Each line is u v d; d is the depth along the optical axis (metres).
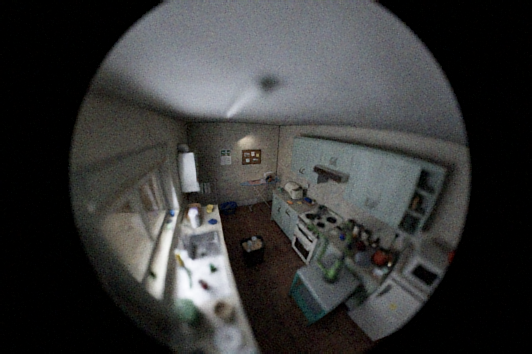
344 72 0.335
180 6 0.093
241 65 0.369
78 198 0.090
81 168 0.097
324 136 2.175
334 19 0.134
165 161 1.369
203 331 0.491
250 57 0.317
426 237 0.759
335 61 0.284
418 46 0.098
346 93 0.523
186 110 1.165
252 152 3.469
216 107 1.144
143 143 0.760
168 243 1.025
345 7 0.099
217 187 3.345
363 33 0.144
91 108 0.224
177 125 1.776
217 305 0.696
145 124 0.769
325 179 2.156
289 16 0.149
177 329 0.244
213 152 3.024
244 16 0.150
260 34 0.210
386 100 0.448
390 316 0.560
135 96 0.464
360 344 0.617
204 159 2.975
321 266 1.182
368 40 0.158
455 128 0.314
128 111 0.516
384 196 1.081
